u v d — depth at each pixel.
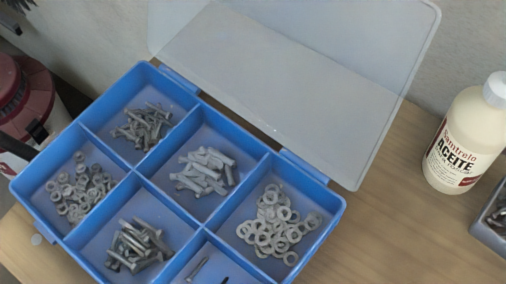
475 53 0.511
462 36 0.505
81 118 0.548
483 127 0.435
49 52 1.526
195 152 0.561
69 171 0.561
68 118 1.475
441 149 0.495
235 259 0.492
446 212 0.537
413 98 0.635
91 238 0.518
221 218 0.515
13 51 1.756
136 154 0.571
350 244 0.522
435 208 0.540
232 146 0.574
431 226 0.530
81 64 1.404
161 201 0.535
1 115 1.232
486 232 0.496
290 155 0.514
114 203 0.519
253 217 0.533
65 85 1.671
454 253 0.514
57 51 1.459
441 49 0.539
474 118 0.437
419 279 0.501
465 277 0.500
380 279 0.502
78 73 1.496
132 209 0.537
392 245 0.520
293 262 0.505
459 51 0.524
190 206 0.539
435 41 0.535
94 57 1.282
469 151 0.458
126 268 0.504
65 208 0.538
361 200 0.546
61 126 1.407
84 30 1.174
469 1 0.464
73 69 1.497
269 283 0.468
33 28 1.437
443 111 0.617
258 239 0.512
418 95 0.625
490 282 0.496
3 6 1.468
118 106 0.593
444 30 0.515
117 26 1.032
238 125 0.537
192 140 0.580
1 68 1.218
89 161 0.567
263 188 0.549
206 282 0.498
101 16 1.043
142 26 0.958
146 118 0.582
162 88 0.603
